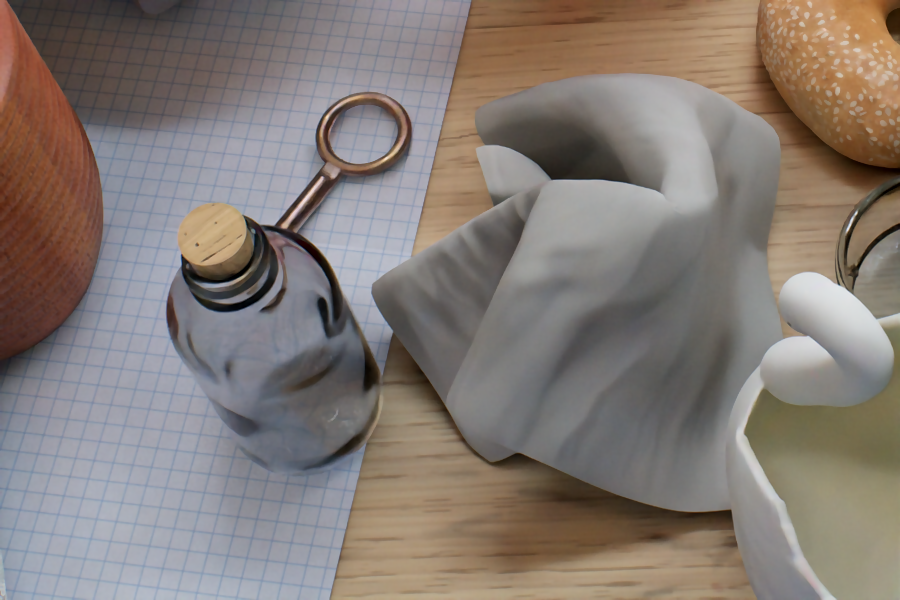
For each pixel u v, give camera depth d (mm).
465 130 623
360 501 568
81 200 568
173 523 567
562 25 639
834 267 594
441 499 567
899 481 551
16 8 652
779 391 506
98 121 630
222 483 572
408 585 556
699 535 558
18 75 528
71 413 584
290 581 557
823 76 595
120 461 577
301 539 563
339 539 562
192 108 631
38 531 568
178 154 623
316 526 564
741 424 511
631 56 632
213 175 619
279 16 645
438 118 624
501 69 633
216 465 574
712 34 635
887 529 549
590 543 559
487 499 566
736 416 518
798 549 466
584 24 639
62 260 566
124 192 618
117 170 622
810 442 548
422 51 636
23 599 559
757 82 625
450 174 616
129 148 625
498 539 561
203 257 493
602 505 564
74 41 645
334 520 565
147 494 571
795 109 610
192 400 584
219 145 624
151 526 567
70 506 571
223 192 616
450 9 643
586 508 564
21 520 570
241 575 559
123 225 613
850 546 545
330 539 562
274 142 624
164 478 573
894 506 550
